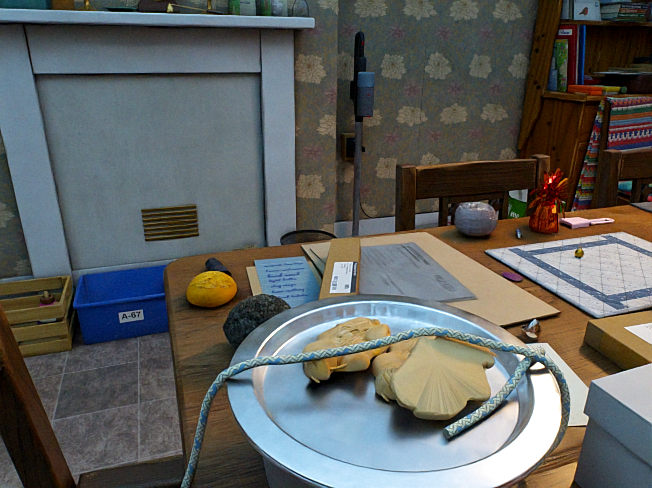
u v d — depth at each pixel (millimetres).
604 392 394
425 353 393
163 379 1781
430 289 767
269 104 2150
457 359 396
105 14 1756
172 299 749
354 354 414
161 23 1823
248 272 836
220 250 2346
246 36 2035
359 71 2388
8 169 1953
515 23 2732
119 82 1966
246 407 362
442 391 373
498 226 1072
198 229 2276
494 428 363
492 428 363
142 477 551
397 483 300
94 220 2114
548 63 2698
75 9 1776
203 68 2023
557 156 2734
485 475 306
